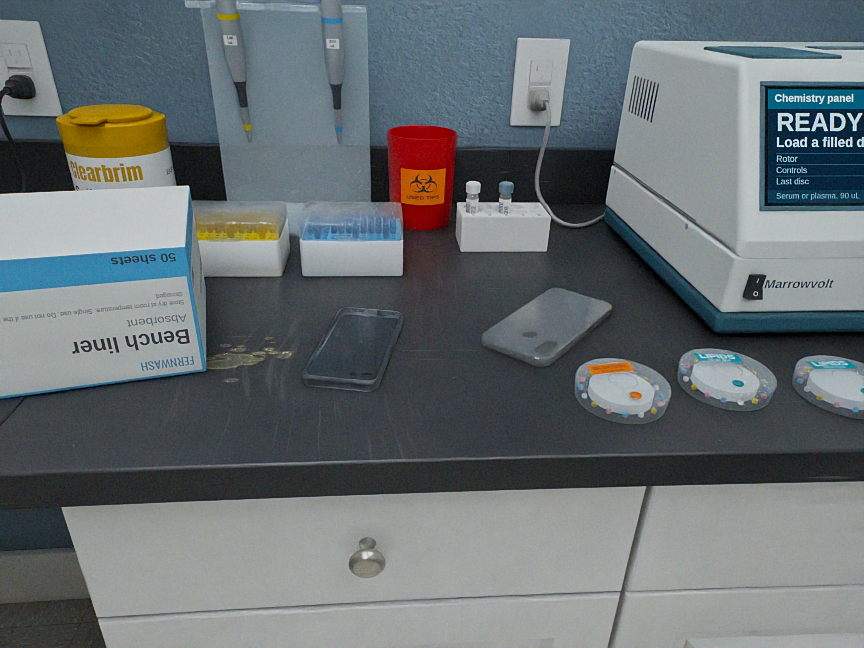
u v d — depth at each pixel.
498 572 0.567
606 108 0.990
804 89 0.590
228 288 0.717
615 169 0.895
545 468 0.477
